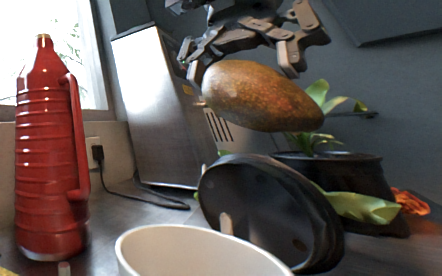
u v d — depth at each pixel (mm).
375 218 228
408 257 243
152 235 145
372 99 872
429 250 253
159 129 590
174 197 498
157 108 607
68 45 3748
